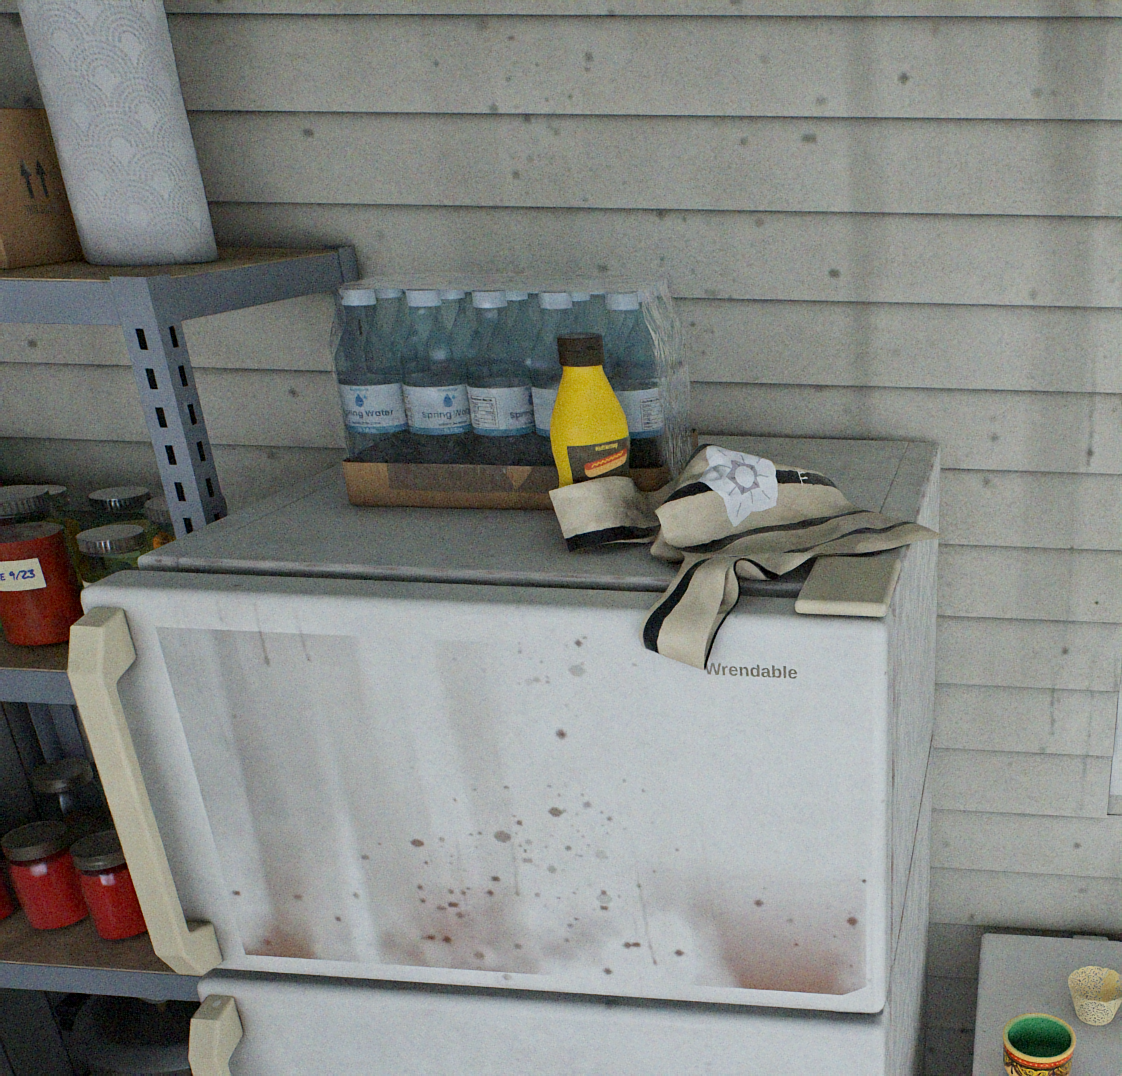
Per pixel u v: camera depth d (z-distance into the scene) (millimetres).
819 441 1542
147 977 1588
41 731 1888
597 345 1082
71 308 1212
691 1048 1175
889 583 1012
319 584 1035
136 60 1260
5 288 1209
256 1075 1244
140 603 1020
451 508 1245
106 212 1298
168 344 1225
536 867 1099
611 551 1121
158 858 1079
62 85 1249
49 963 1599
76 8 1219
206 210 1370
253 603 1012
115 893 1612
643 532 1149
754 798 1046
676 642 967
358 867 1118
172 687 1052
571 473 1114
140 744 1081
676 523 1084
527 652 1006
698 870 1084
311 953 1167
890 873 1119
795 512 1188
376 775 1072
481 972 1158
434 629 1004
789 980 1127
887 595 986
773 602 1007
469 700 1030
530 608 994
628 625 987
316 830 1104
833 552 1081
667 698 1012
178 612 1020
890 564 1056
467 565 1079
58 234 1345
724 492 1114
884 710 1004
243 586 1028
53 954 1616
